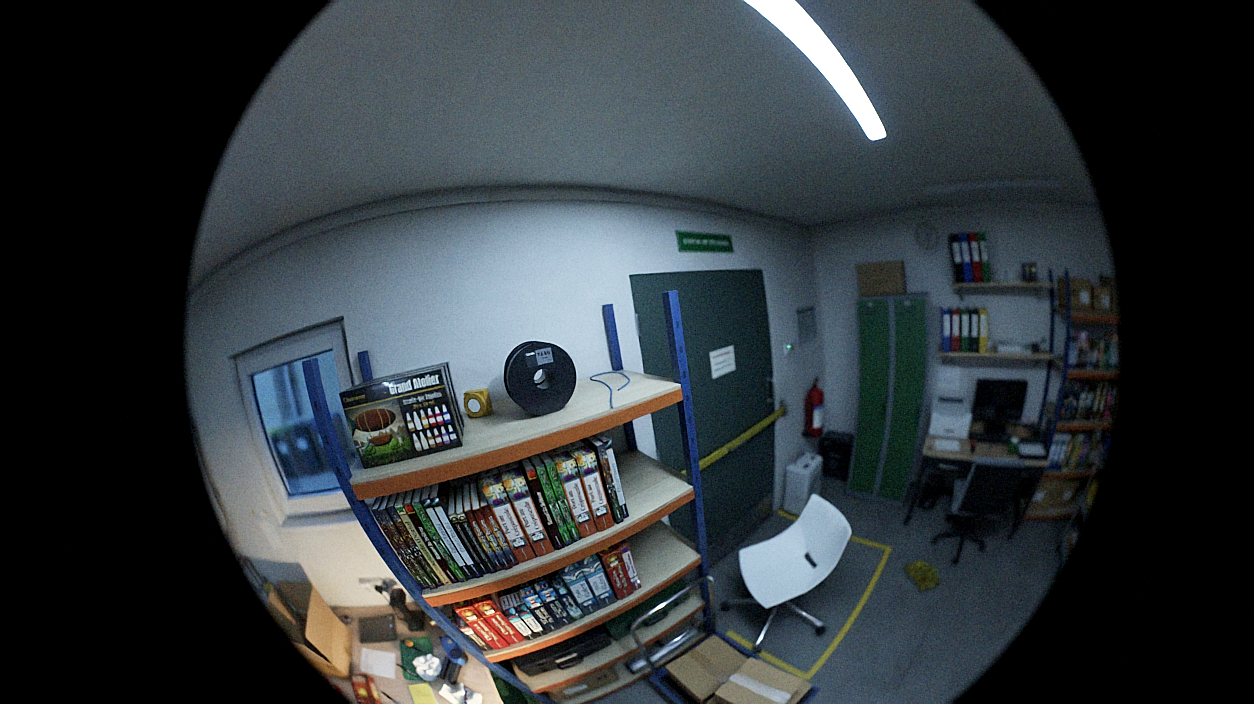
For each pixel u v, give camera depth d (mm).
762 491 2018
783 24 267
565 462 694
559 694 592
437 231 811
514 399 697
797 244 2256
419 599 379
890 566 1121
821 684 520
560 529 673
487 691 310
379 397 450
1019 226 732
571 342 1141
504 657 475
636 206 1304
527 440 616
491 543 553
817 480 2059
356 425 407
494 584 521
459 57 285
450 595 439
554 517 666
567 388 795
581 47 375
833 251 2285
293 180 244
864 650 611
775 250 2022
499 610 532
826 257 2358
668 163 1041
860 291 1865
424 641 422
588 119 664
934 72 244
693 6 282
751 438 1871
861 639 699
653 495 909
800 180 1267
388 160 485
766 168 1130
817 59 349
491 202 922
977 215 1069
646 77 514
